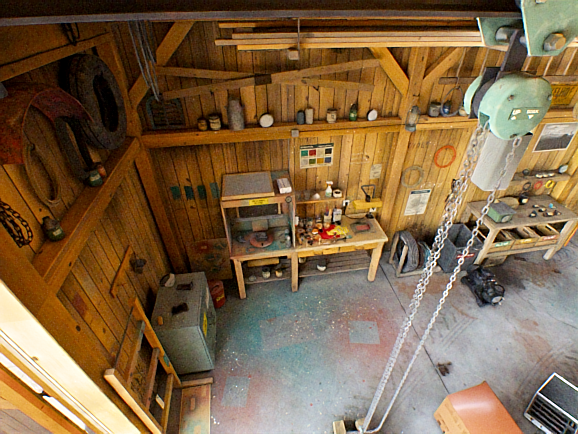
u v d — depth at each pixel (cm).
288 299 413.2
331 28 223.9
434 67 313.3
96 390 180.2
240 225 392.2
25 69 141.5
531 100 75.1
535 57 334.1
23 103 133.5
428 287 429.5
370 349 354.5
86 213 195.3
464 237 458.1
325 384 322.4
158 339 279.0
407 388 318.5
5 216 141.2
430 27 235.3
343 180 392.5
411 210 444.4
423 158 392.7
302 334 370.5
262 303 407.8
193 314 286.4
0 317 130.7
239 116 304.2
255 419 295.2
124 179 292.8
